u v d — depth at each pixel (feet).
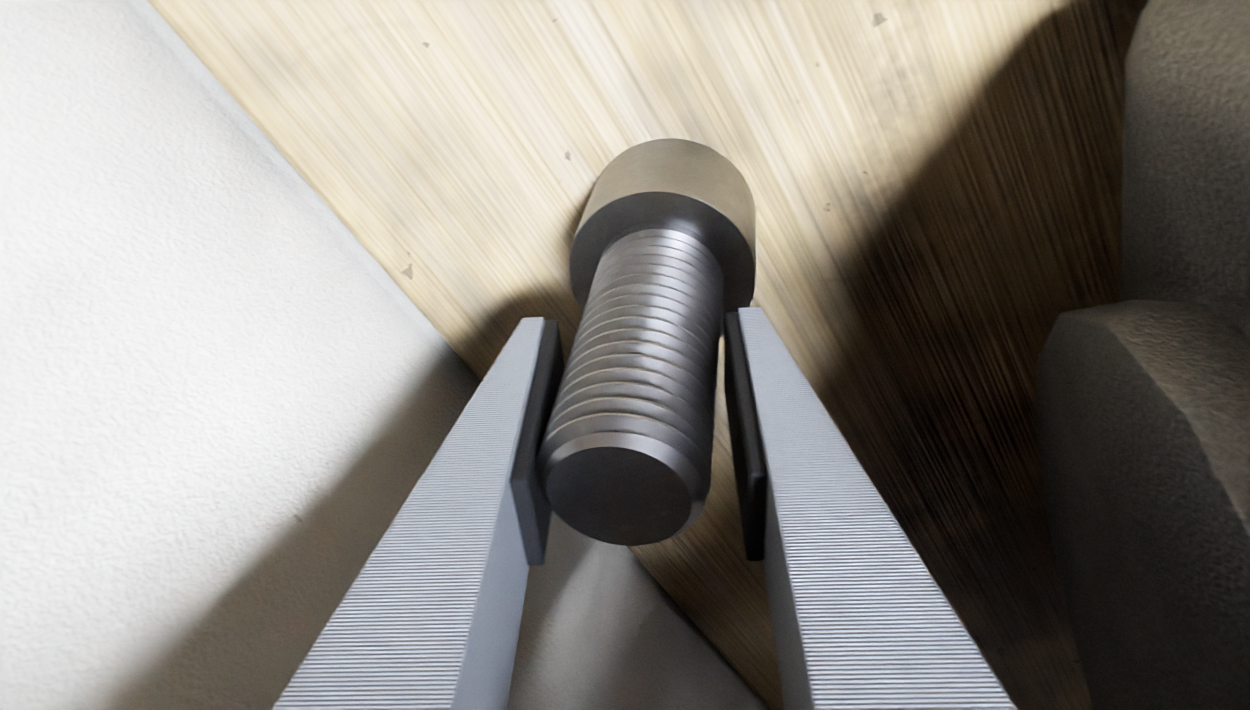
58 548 0.288
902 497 0.546
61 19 0.369
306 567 0.377
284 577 0.365
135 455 0.325
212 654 0.323
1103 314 0.285
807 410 0.273
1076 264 0.417
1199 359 0.230
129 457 0.323
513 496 0.262
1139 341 0.248
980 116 0.376
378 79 0.409
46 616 0.277
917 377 0.479
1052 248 0.413
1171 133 0.257
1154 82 0.266
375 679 0.193
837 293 0.450
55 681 0.272
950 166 0.393
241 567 0.348
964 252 0.422
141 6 0.413
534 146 0.420
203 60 0.419
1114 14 0.340
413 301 0.503
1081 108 0.367
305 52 0.406
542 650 0.509
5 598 0.269
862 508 0.231
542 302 0.485
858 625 0.196
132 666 0.295
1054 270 0.421
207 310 0.381
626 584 0.631
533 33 0.382
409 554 0.228
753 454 0.260
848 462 0.248
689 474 0.256
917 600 0.201
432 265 0.480
